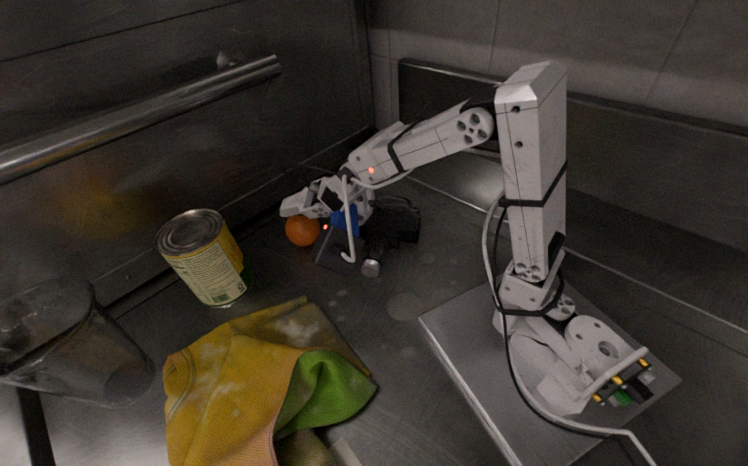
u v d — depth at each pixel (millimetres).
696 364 316
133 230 407
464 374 319
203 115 404
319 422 294
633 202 421
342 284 421
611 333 259
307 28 448
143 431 317
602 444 278
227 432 287
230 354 334
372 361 346
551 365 297
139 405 335
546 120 183
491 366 322
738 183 339
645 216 417
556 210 231
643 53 351
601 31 365
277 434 288
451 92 517
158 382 351
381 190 552
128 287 432
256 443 251
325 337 363
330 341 360
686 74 337
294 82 471
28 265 348
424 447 288
